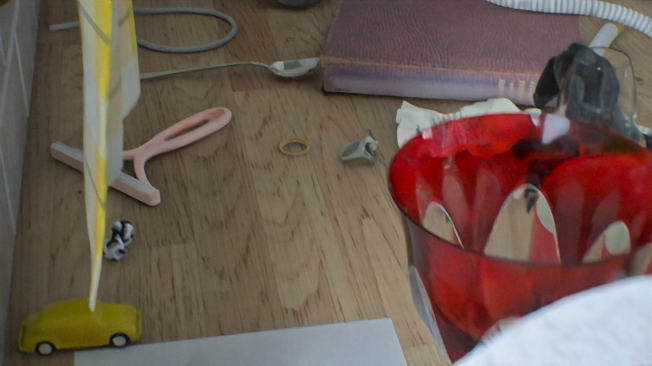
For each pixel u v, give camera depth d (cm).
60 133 78.8
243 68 87.8
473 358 20.8
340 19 88.4
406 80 82.1
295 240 67.9
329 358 58.6
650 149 71.1
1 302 58.7
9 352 59.0
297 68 87.1
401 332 60.6
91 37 30.0
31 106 82.2
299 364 58.2
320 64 88.5
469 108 79.3
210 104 82.7
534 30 86.8
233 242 67.7
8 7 73.5
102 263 65.8
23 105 77.1
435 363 58.5
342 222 69.6
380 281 64.5
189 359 58.5
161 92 84.2
